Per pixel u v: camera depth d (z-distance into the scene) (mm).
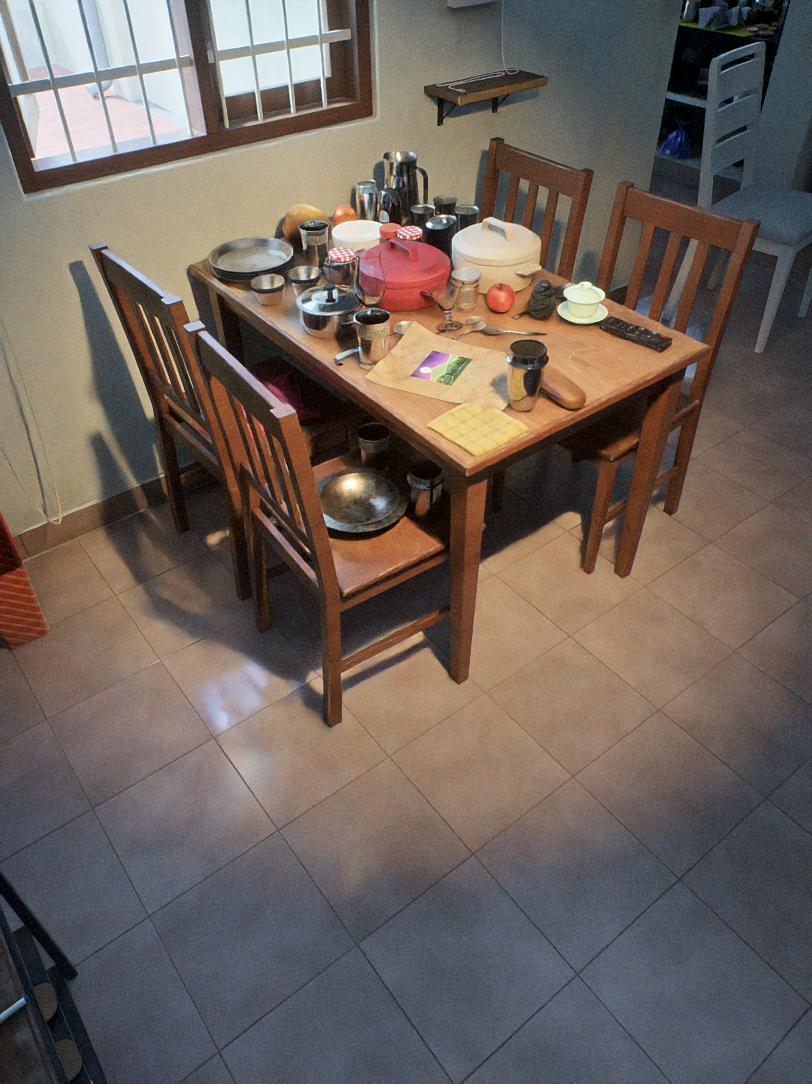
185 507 2499
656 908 1660
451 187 2712
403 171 2308
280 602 2317
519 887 1696
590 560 2345
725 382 3161
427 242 2174
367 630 2233
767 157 4037
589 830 1789
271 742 1969
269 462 1659
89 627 2256
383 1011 1525
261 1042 1490
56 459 2357
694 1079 1437
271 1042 1490
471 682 2095
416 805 1839
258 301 2060
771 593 2316
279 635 2224
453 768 1909
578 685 2083
